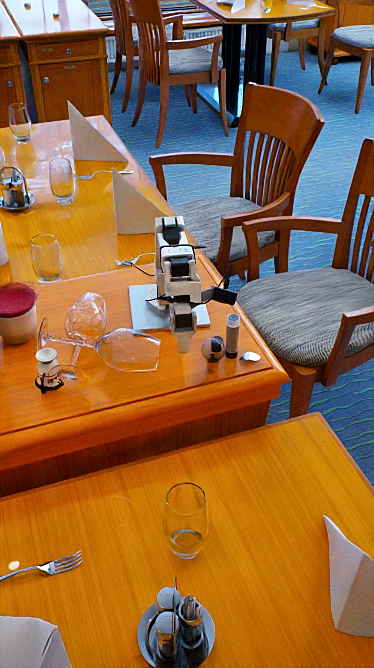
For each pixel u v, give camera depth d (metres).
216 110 4.651
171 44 3.850
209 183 3.806
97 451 1.221
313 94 5.022
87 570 1.039
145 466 1.205
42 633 0.785
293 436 1.265
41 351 1.187
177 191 3.724
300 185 3.789
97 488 1.166
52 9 3.807
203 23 5.408
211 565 1.047
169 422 1.226
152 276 1.496
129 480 1.180
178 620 0.886
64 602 0.997
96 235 1.865
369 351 1.976
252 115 2.480
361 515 1.122
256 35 4.288
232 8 3.961
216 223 2.443
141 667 0.921
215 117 4.635
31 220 1.933
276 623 0.972
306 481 1.179
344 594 0.913
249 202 2.590
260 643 0.949
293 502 1.143
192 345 1.302
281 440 1.256
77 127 2.193
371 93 5.043
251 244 2.125
